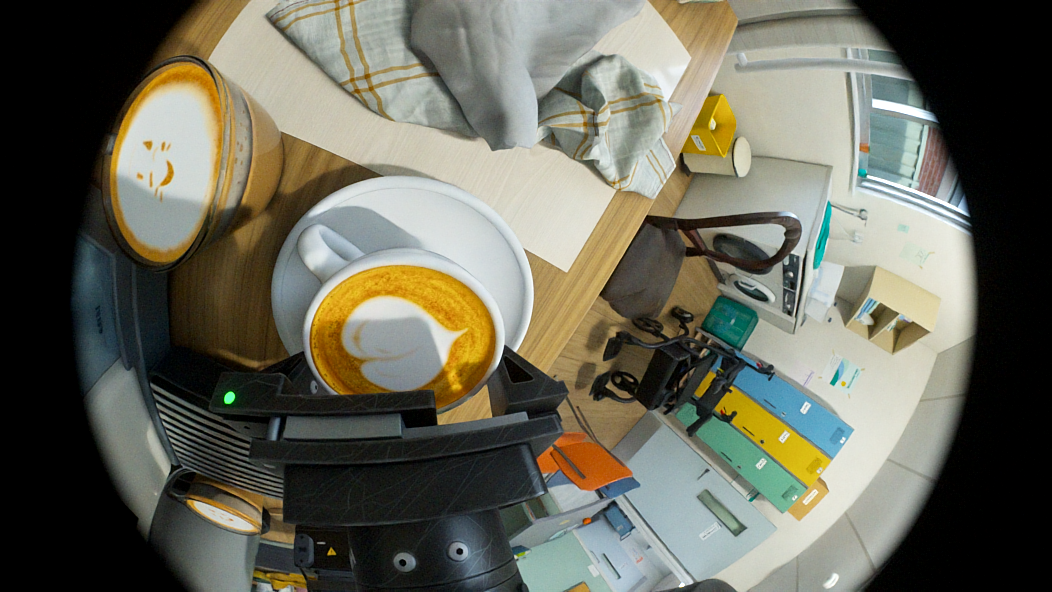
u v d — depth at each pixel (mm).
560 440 1203
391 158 112
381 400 71
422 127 111
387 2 58
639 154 152
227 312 97
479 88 88
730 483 1661
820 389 1332
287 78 65
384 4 59
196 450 70
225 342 101
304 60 64
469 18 65
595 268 202
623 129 148
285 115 75
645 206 196
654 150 174
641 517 2121
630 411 2453
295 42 53
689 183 1422
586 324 1544
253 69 51
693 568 1326
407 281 91
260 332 113
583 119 108
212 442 78
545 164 148
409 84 89
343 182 107
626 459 2581
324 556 159
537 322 201
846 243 911
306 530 179
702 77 159
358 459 54
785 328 1739
